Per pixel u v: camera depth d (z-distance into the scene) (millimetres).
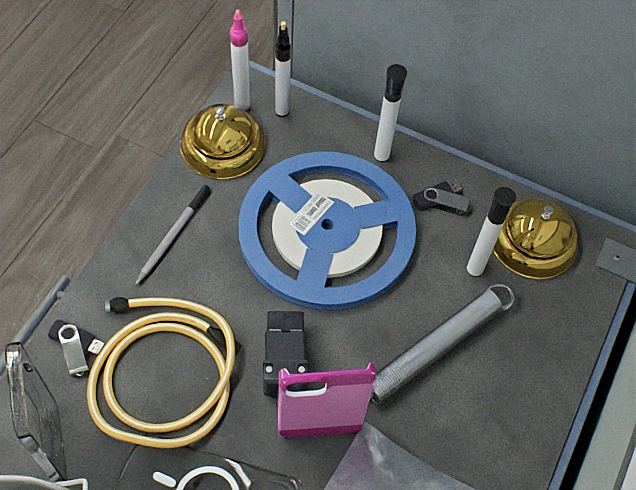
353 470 793
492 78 945
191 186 941
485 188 954
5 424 811
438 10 905
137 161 2099
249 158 942
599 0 805
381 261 907
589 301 895
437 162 968
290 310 877
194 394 832
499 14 872
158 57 2251
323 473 801
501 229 908
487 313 861
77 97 2181
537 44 879
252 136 945
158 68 2235
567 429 830
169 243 900
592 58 861
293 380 687
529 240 884
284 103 967
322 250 897
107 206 2037
